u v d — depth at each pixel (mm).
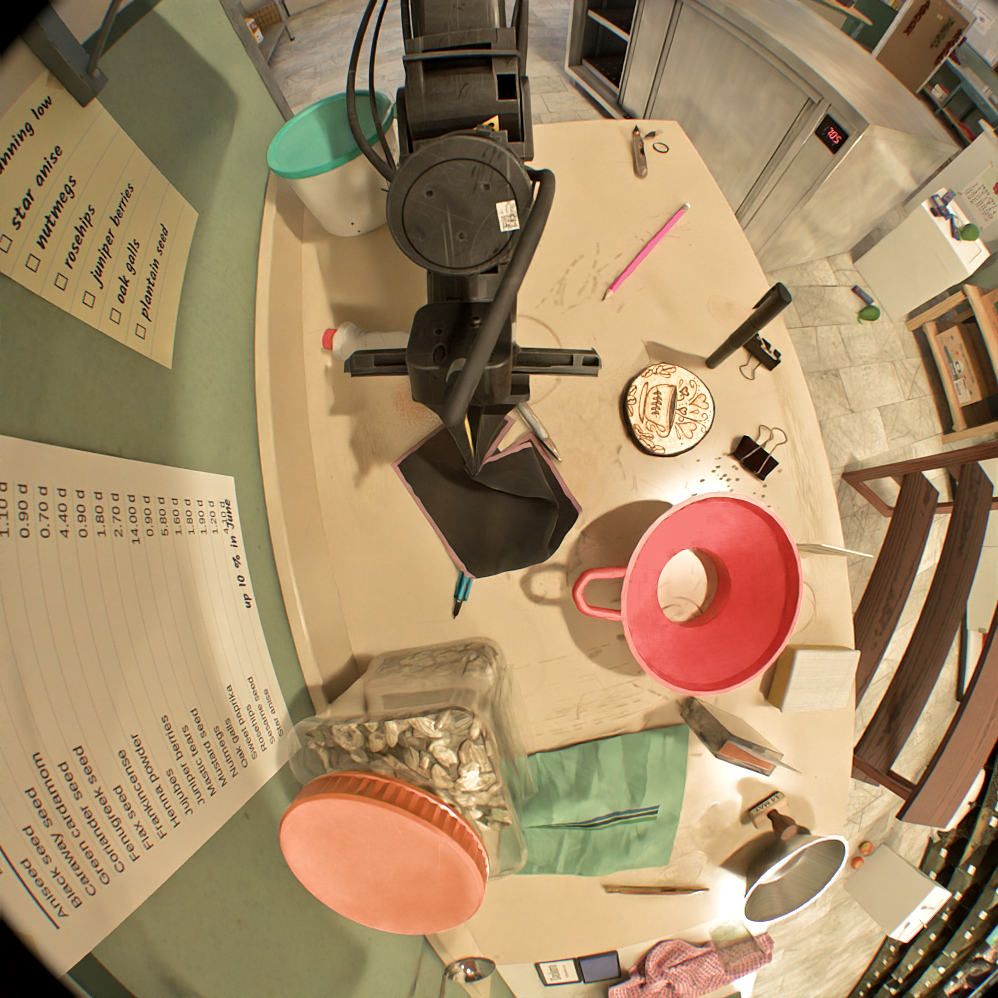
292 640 295
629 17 973
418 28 128
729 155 959
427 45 133
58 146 60
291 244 368
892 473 998
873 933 954
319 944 142
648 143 418
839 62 494
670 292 395
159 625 160
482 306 192
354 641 361
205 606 204
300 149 280
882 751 634
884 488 1245
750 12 506
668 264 398
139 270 164
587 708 357
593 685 359
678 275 397
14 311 71
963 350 1040
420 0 115
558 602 366
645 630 311
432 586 367
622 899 331
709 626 335
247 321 309
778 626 298
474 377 132
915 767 1120
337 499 374
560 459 370
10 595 68
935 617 665
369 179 325
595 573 291
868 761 633
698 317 392
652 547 315
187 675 169
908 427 1270
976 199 860
